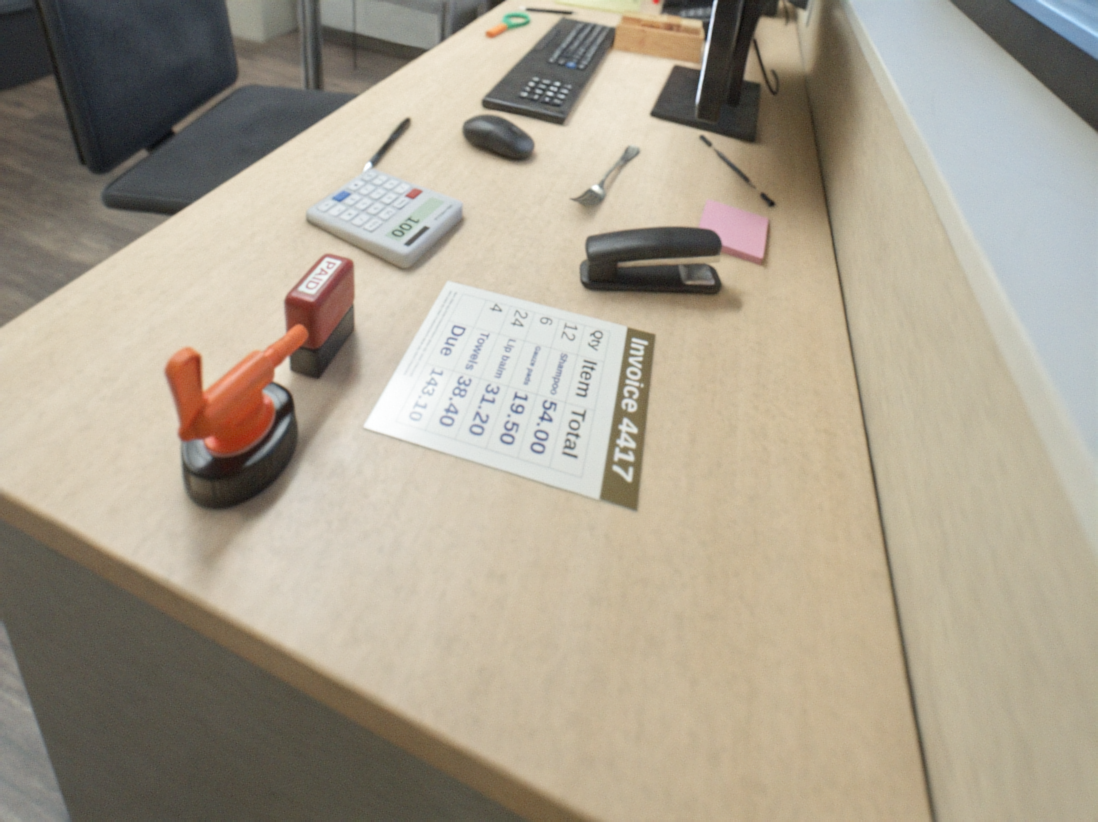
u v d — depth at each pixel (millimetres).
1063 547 238
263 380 394
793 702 319
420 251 595
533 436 439
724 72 719
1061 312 265
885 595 370
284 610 332
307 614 332
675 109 948
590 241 589
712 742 302
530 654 326
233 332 495
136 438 409
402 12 2626
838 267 660
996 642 269
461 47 1124
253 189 671
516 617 340
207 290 533
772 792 288
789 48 1316
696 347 532
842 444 460
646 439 447
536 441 436
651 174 786
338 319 474
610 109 949
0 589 476
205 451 380
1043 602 244
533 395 470
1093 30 553
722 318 567
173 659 410
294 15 2911
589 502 402
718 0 698
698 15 1317
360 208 635
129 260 555
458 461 418
